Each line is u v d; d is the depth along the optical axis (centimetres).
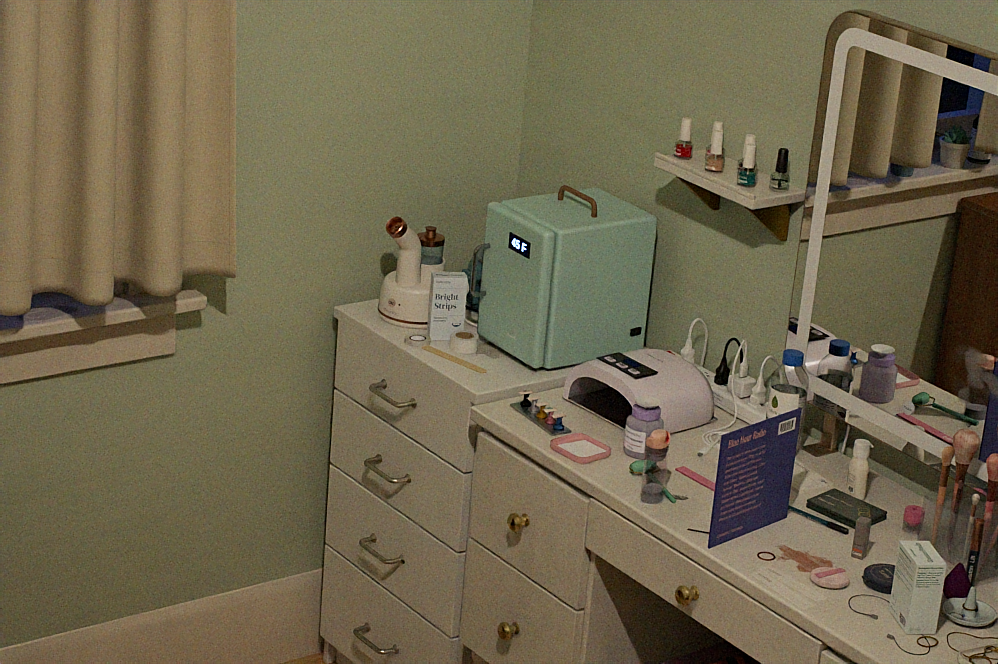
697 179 391.9
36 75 369.1
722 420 396.8
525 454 386.7
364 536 436.9
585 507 371.9
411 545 423.9
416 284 425.1
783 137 391.4
